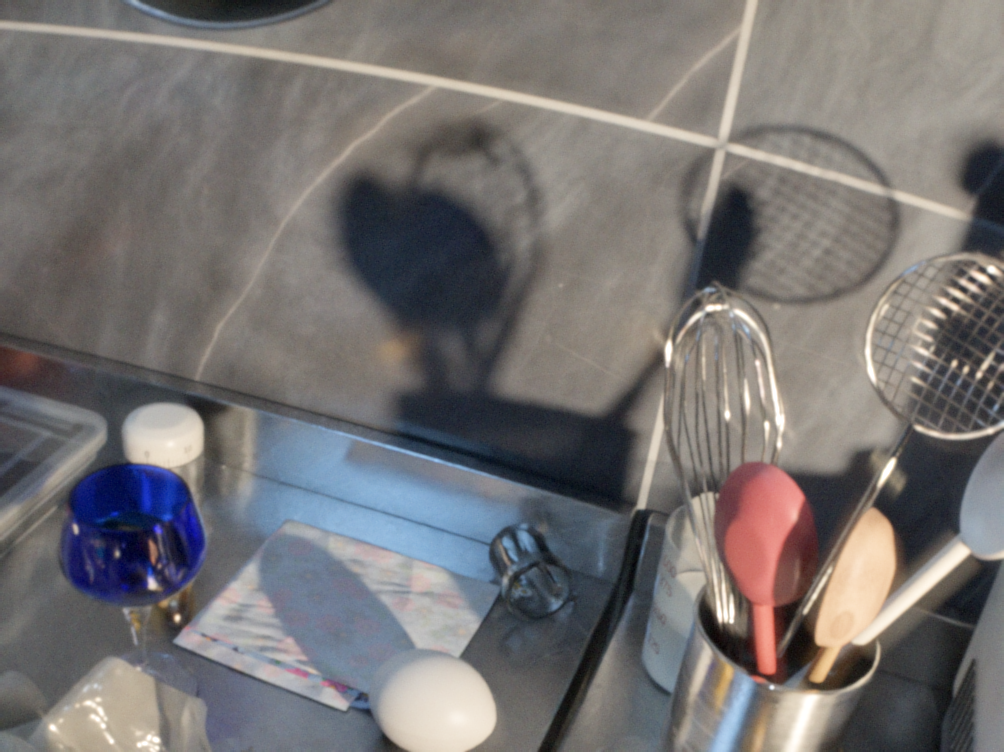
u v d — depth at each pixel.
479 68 0.723
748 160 0.709
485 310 0.832
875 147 0.677
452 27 0.710
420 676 0.722
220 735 0.749
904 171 0.680
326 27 0.733
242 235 0.852
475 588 0.881
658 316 0.795
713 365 0.804
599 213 0.762
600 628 0.895
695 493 0.870
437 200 0.791
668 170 0.729
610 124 0.722
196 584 0.852
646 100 0.705
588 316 0.811
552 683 0.825
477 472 0.895
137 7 0.616
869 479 0.817
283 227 0.838
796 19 0.643
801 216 0.720
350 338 0.880
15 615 0.803
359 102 0.761
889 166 0.681
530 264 0.800
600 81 0.706
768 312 0.768
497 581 0.899
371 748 0.759
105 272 0.908
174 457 0.890
